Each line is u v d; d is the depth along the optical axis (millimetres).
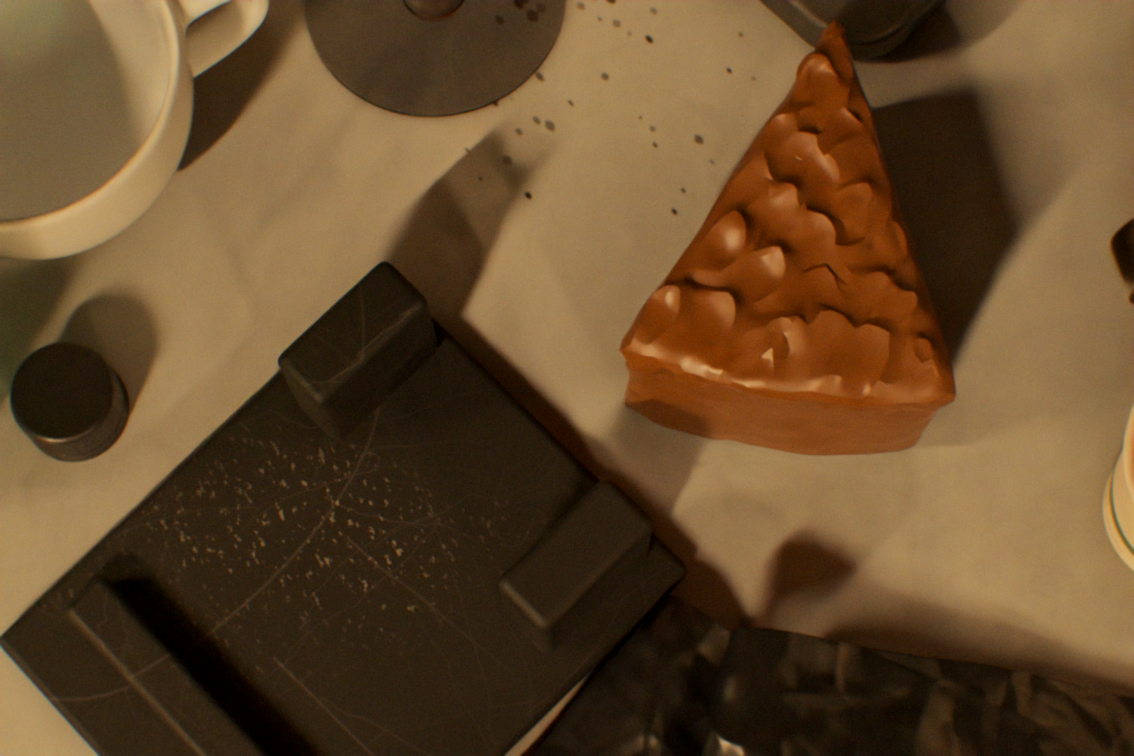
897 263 527
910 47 615
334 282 595
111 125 598
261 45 616
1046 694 549
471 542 566
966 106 610
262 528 567
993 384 586
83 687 555
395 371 561
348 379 535
